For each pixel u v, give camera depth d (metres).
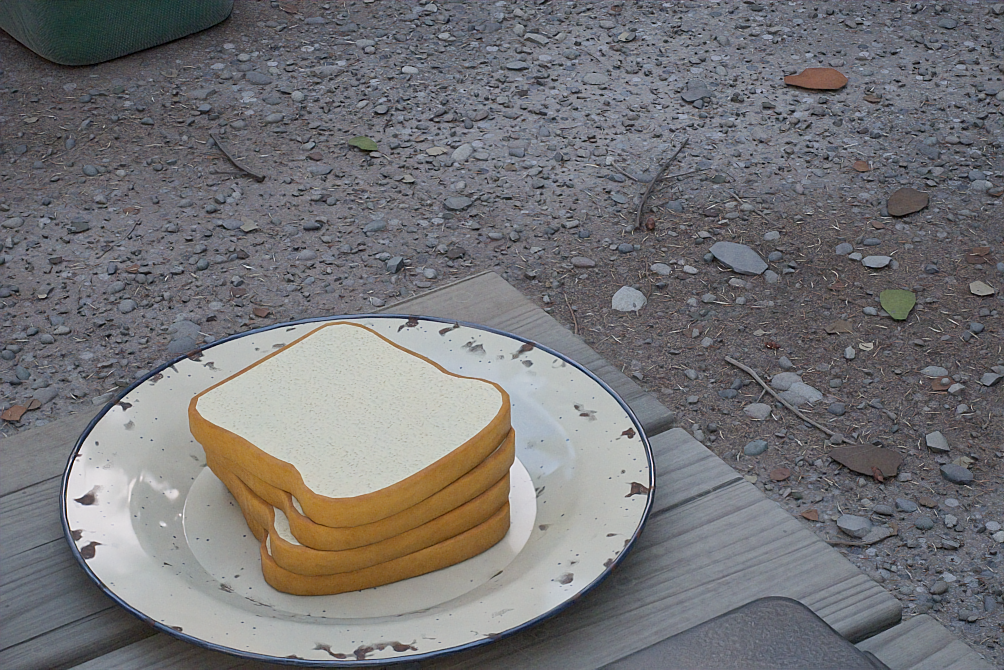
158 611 1.008
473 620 1.003
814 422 2.441
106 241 2.759
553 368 1.153
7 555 1.070
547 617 0.999
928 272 2.681
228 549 1.068
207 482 1.109
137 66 3.117
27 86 3.082
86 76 3.094
